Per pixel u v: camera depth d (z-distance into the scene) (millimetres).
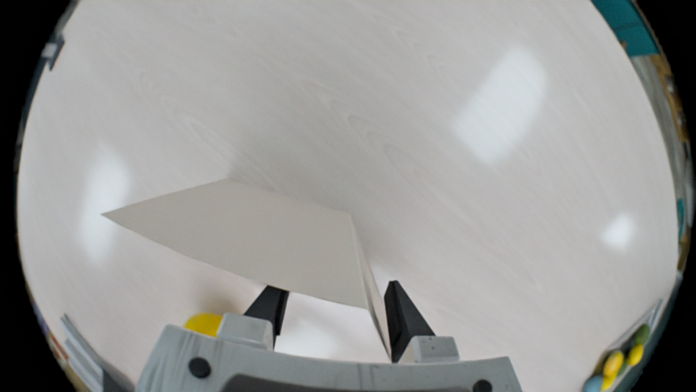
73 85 234
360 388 59
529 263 300
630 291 334
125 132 254
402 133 272
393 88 266
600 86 275
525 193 287
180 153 262
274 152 268
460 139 275
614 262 316
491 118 274
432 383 62
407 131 272
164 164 262
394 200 280
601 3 339
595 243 306
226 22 246
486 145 278
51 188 251
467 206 285
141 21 234
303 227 187
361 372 64
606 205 299
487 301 303
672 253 350
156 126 256
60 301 276
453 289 297
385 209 281
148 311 284
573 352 337
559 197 291
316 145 269
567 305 317
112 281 276
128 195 264
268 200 232
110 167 257
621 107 281
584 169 289
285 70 258
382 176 276
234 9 244
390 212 281
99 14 221
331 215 247
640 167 297
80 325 284
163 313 285
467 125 274
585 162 288
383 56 261
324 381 60
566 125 280
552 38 264
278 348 297
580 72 271
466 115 272
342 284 119
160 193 266
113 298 279
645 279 338
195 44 247
